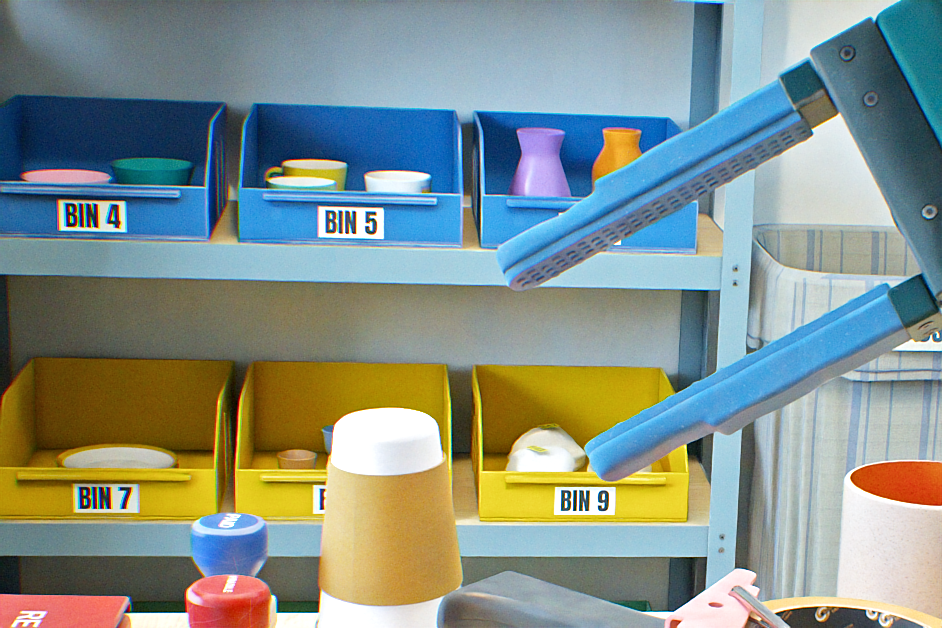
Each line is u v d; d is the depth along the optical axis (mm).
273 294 2863
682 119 2881
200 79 2770
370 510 894
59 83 2745
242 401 2635
